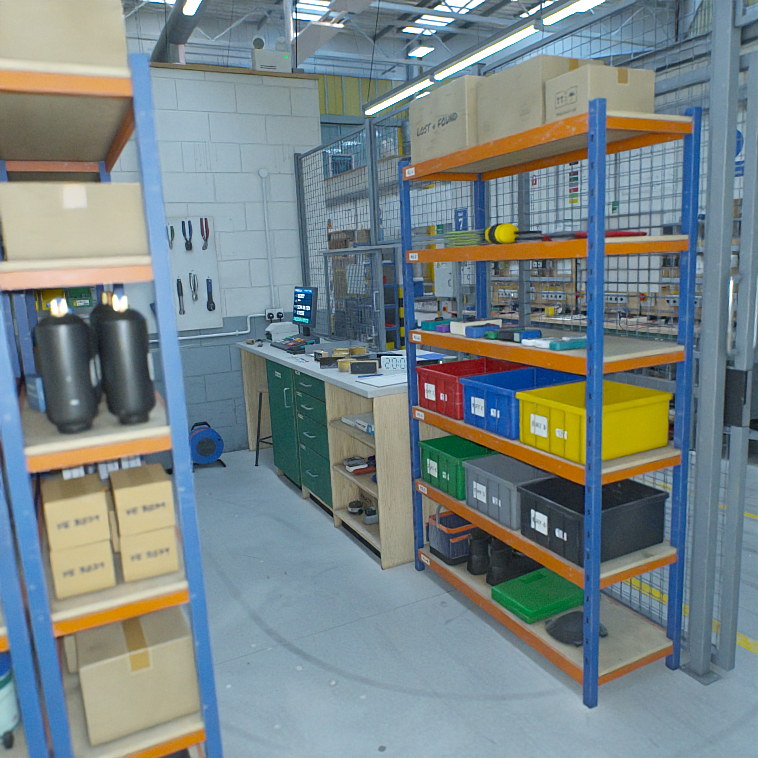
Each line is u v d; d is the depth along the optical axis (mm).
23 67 1181
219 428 5359
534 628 2467
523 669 2416
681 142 5308
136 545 1462
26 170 2109
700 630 2286
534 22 4989
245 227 5223
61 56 1253
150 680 1497
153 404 1436
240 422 5432
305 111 5303
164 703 1520
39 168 2124
